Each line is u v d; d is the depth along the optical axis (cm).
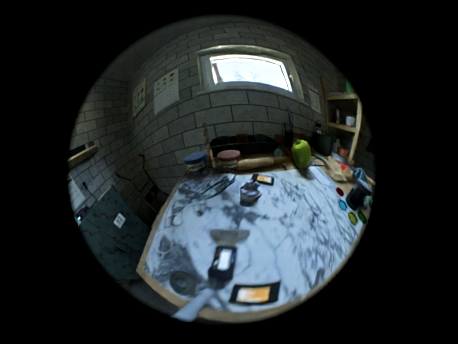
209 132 54.2
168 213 14.4
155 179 83.6
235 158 25.0
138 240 25.3
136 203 62.6
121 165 43.6
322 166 16.2
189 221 13.0
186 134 55.4
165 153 64.3
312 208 7.7
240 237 9.3
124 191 45.1
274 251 5.4
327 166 13.2
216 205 16.1
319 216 5.2
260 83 32.2
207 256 6.9
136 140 56.8
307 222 6.3
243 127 50.4
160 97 35.5
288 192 14.3
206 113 47.2
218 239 9.7
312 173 15.8
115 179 32.2
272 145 32.3
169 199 18.6
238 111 45.0
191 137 56.5
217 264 5.1
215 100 41.8
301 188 13.5
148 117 44.6
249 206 14.5
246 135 39.7
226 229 11.2
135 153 66.5
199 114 47.6
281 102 34.0
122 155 44.5
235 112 45.6
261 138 37.3
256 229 10.1
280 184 17.2
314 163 20.0
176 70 21.0
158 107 40.9
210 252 7.6
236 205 15.3
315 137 27.7
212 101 42.3
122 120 29.9
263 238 8.2
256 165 24.1
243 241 8.8
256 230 9.9
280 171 21.5
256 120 46.6
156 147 61.5
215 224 12.3
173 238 9.2
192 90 36.6
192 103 42.9
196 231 11.1
